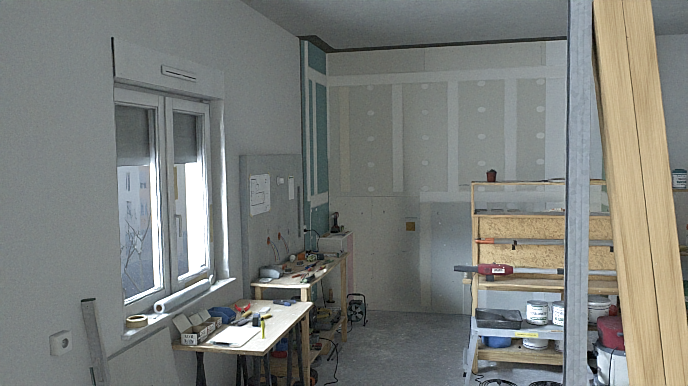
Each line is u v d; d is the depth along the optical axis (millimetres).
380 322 5903
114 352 2630
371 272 6304
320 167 6003
